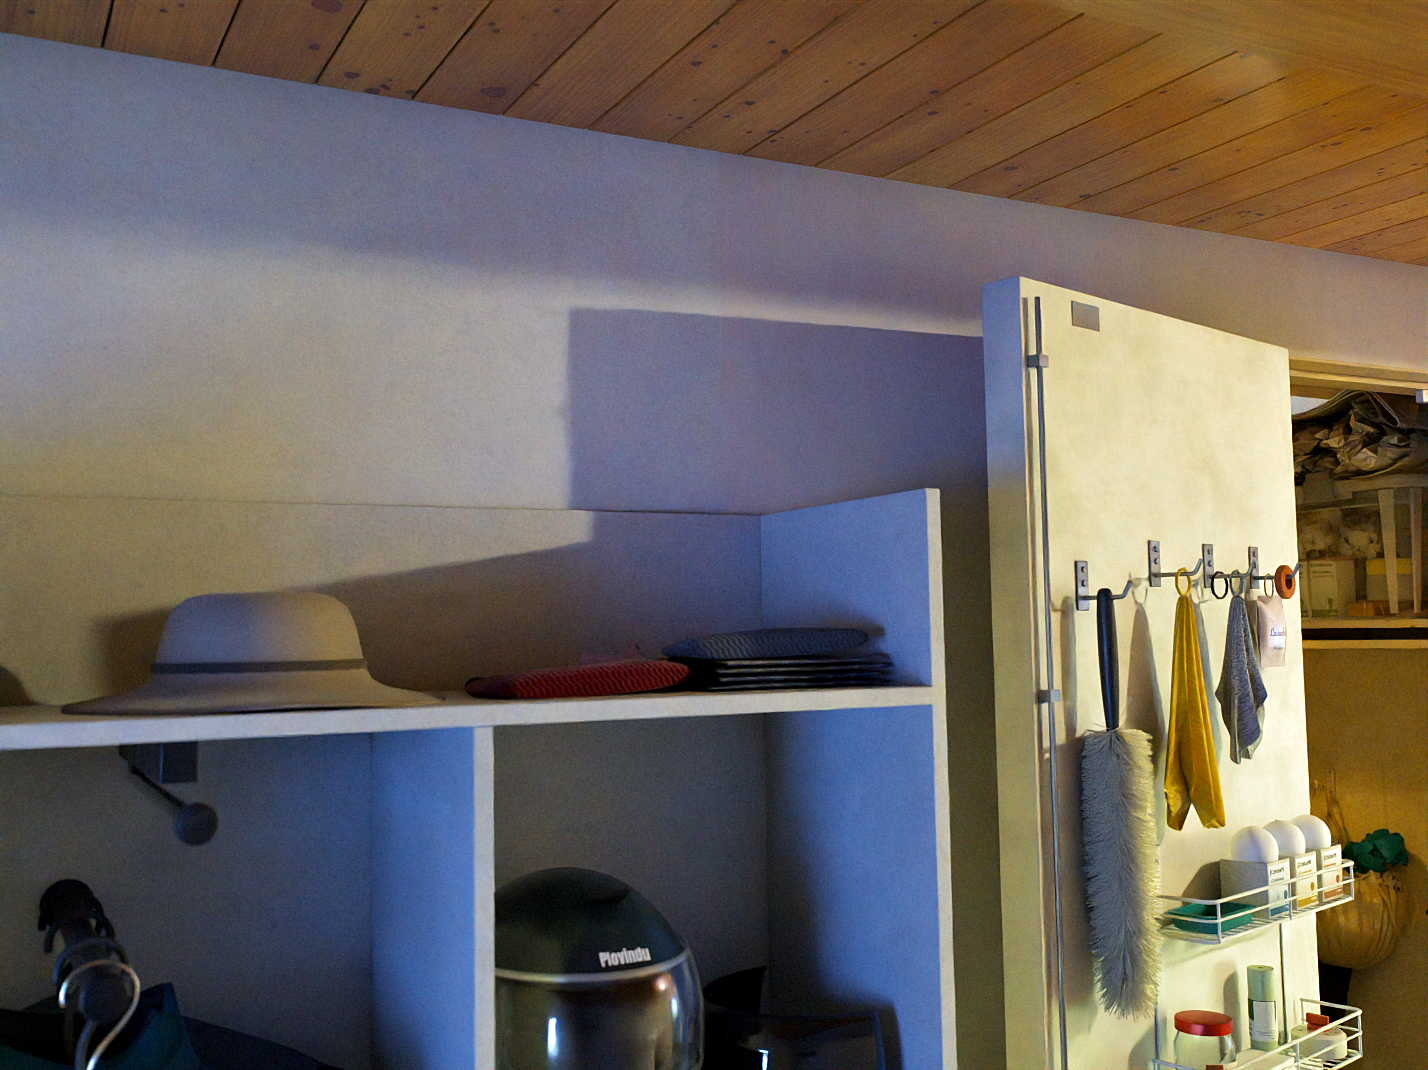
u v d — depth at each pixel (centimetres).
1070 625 167.6
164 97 145.9
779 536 169.7
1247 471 200.6
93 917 120.7
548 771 158.9
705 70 150.8
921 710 143.9
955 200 193.7
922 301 189.8
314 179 152.5
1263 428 204.8
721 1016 166.8
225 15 135.8
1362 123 170.7
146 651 140.1
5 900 132.8
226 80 148.9
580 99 158.4
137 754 122.0
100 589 138.5
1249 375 202.9
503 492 160.0
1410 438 273.1
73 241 140.8
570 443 164.3
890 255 187.9
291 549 147.4
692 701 129.2
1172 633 183.5
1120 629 175.0
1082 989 164.3
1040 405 164.3
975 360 193.4
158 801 113.5
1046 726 162.8
